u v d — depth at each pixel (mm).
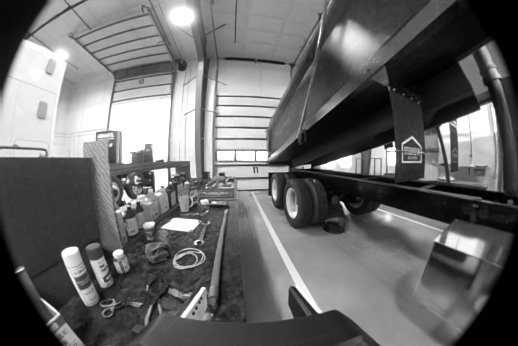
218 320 320
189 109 6083
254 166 6589
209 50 5597
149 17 2897
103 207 592
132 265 489
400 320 549
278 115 3885
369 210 2833
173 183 1687
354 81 1102
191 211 1371
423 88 861
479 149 1298
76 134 4877
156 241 752
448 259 354
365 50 967
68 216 371
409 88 975
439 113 1073
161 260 576
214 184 2873
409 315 547
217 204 1622
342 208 3744
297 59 6400
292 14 3802
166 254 609
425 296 398
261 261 1785
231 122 6370
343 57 1284
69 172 402
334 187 2602
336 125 2057
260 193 6037
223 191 2349
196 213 1326
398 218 2515
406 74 816
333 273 1409
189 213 1311
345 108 1545
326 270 1486
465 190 801
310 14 3705
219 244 762
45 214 247
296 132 2576
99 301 236
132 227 785
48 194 276
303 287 1261
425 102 887
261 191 6425
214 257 682
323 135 2512
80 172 474
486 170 1131
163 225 985
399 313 616
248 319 893
